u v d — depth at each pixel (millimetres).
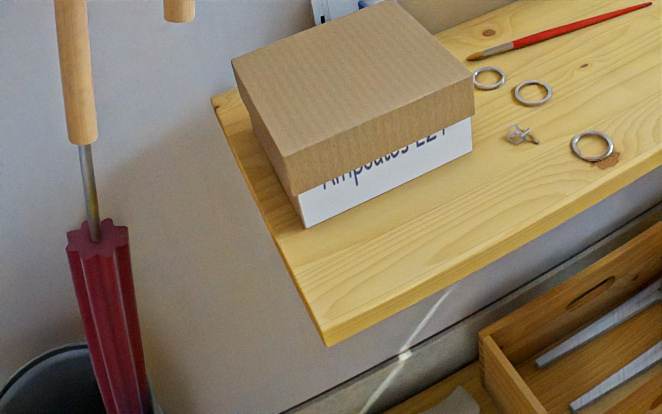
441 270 457
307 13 671
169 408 819
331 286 456
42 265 645
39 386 626
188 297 755
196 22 619
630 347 1023
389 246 479
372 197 516
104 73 596
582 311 1048
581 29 663
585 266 1105
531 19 687
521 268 1037
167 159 666
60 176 616
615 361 1008
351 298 447
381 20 579
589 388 978
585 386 982
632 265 1061
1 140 572
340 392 947
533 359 1033
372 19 582
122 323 527
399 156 511
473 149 548
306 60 544
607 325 1051
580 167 518
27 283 645
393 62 529
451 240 477
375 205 512
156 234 697
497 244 472
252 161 565
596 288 1159
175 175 678
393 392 1008
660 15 668
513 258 1015
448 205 503
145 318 738
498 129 563
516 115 574
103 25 577
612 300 1082
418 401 1012
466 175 526
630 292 1102
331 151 475
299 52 555
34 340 678
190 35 622
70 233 517
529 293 1059
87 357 637
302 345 881
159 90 630
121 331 530
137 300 722
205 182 699
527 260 1035
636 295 1087
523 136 547
